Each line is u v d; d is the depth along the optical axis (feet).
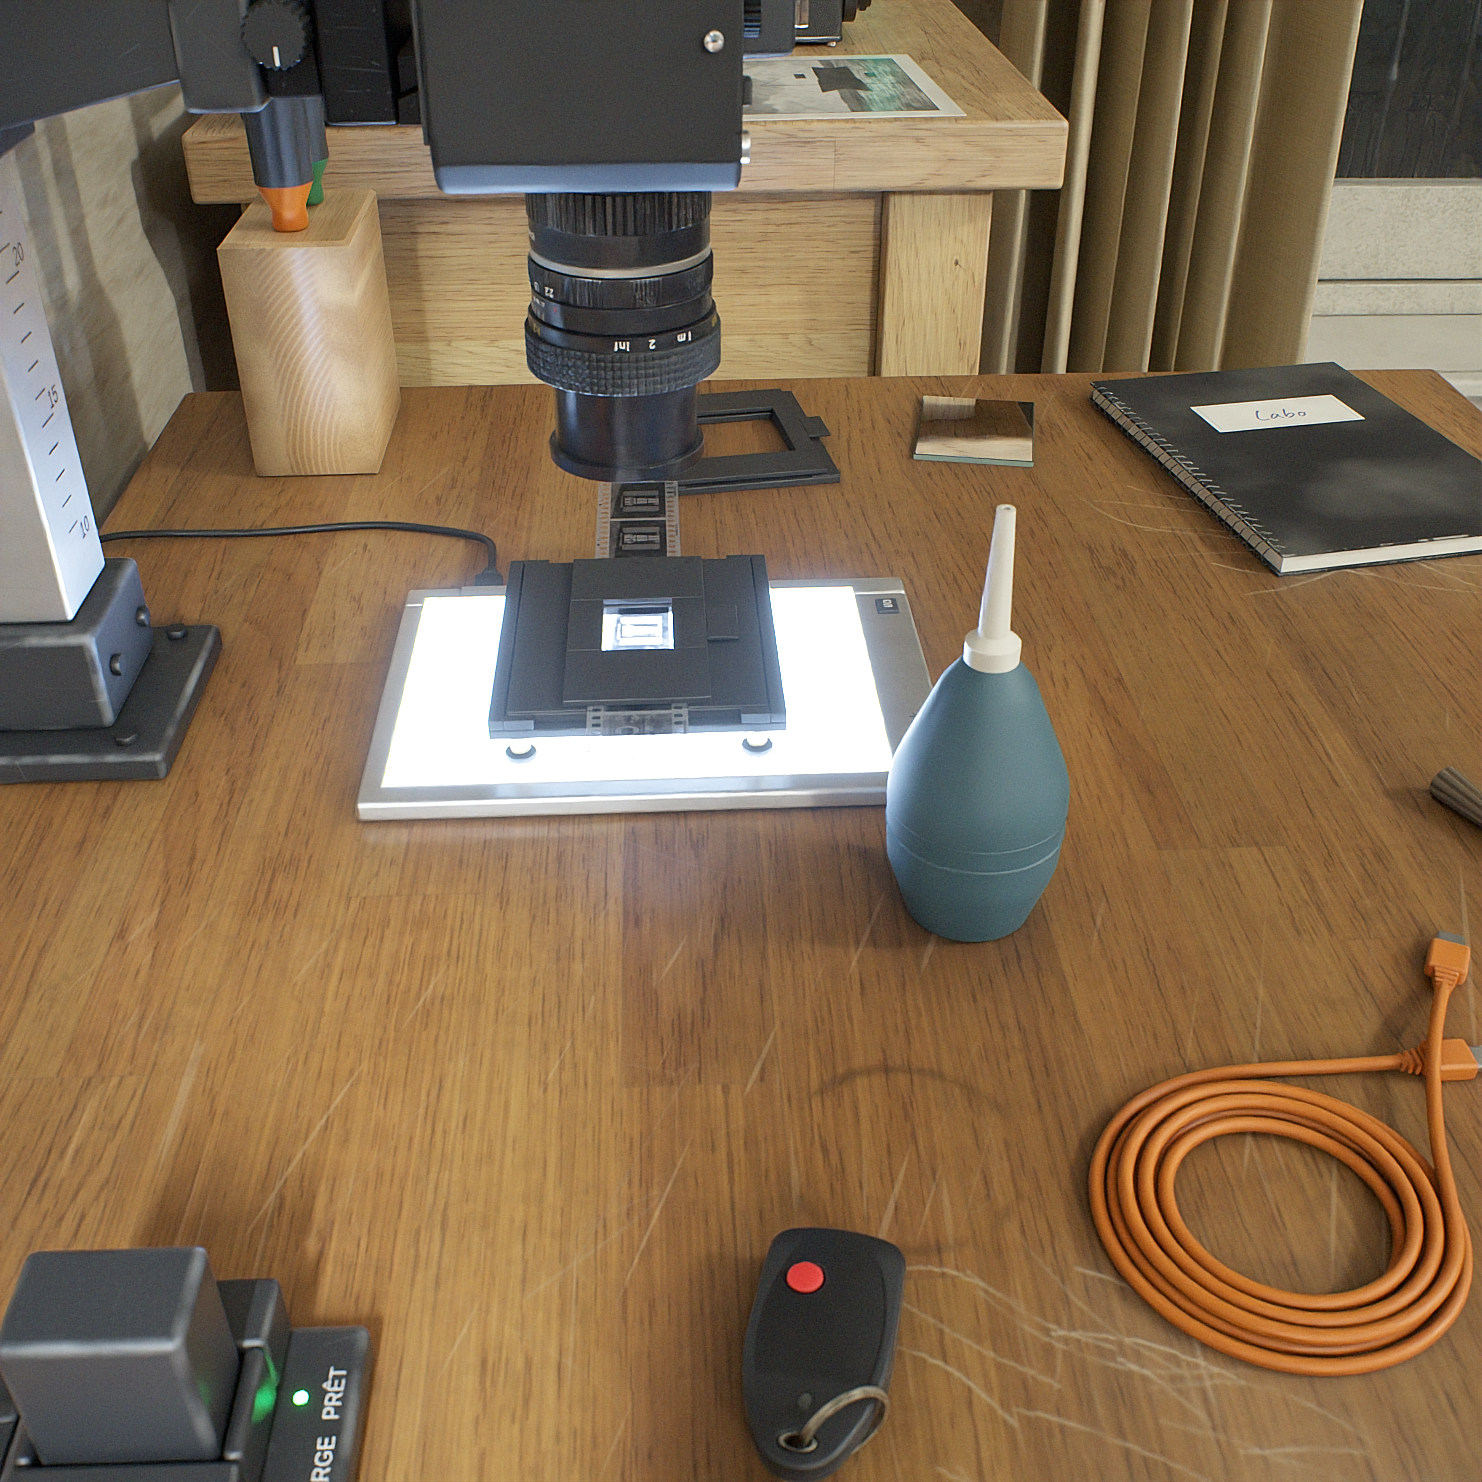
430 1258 1.312
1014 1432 1.179
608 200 1.584
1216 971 1.600
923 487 2.547
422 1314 1.266
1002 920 1.608
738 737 1.897
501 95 1.393
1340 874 1.729
